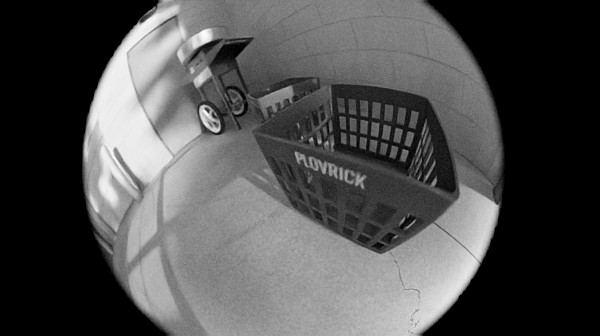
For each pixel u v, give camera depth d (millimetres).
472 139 171
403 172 370
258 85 1699
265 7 549
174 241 402
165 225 492
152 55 491
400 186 98
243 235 385
